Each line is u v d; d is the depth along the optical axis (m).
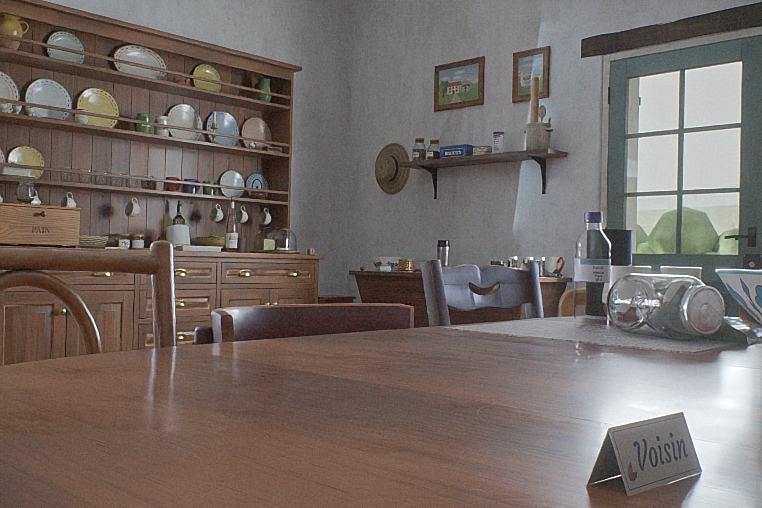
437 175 5.366
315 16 5.730
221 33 5.134
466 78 5.190
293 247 5.600
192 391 0.678
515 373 0.837
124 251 4.067
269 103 5.134
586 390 0.736
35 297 3.761
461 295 1.617
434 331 1.308
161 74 4.774
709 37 4.074
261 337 1.376
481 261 5.081
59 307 3.847
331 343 1.086
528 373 0.839
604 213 4.474
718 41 4.041
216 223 5.106
